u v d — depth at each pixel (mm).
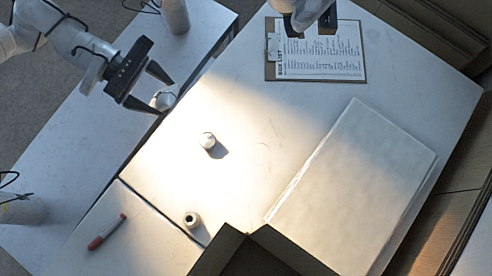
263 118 1003
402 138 958
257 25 1087
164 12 1063
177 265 893
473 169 919
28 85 1835
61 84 1835
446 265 775
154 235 914
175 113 1007
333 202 910
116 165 1065
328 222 896
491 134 943
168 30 1181
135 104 647
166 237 913
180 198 941
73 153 1075
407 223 921
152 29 1197
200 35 1189
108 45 625
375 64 1052
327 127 996
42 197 1037
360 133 962
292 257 549
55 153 1075
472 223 800
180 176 957
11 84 1837
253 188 949
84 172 1059
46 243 999
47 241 1000
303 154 975
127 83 588
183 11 1087
